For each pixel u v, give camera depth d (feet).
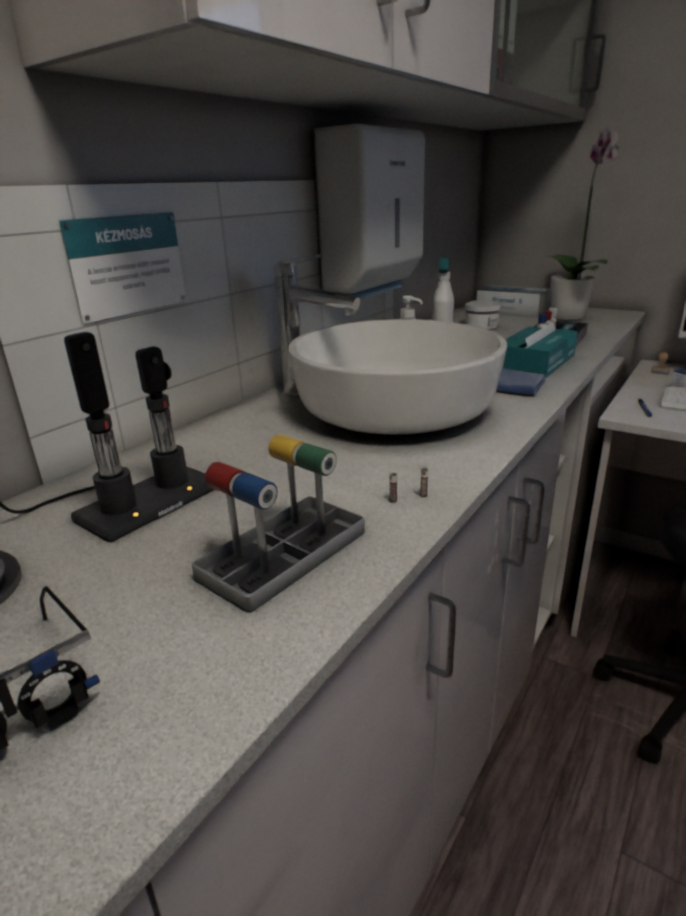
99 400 2.362
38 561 2.304
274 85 3.128
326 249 4.294
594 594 6.466
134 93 2.905
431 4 3.030
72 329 2.870
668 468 6.538
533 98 4.497
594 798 4.346
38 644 1.871
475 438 3.247
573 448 4.993
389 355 4.101
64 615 1.997
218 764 1.451
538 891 3.792
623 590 6.524
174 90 3.089
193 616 1.966
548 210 6.331
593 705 5.115
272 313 4.075
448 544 2.602
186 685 1.689
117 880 1.213
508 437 3.242
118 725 1.570
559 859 3.966
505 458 2.996
